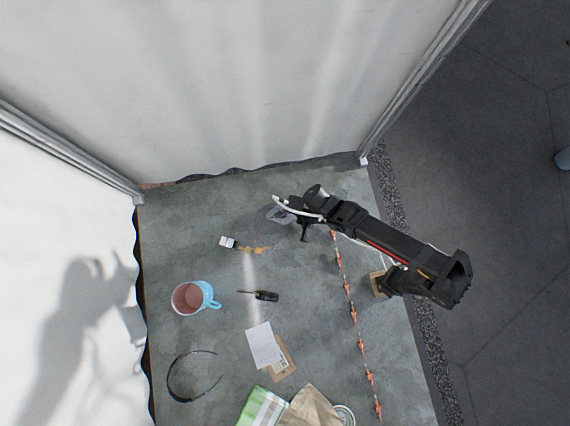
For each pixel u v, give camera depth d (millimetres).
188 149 777
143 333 824
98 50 425
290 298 889
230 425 802
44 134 540
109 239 766
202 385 822
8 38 371
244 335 858
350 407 827
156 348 839
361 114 769
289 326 870
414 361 864
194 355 839
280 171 985
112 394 668
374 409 829
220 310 872
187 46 450
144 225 921
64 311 570
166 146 747
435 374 1684
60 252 587
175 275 889
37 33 376
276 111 671
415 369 859
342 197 974
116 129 610
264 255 916
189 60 479
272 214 918
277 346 852
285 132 782
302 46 485
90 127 589
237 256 912
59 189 609
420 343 879
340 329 875
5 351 427
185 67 491
